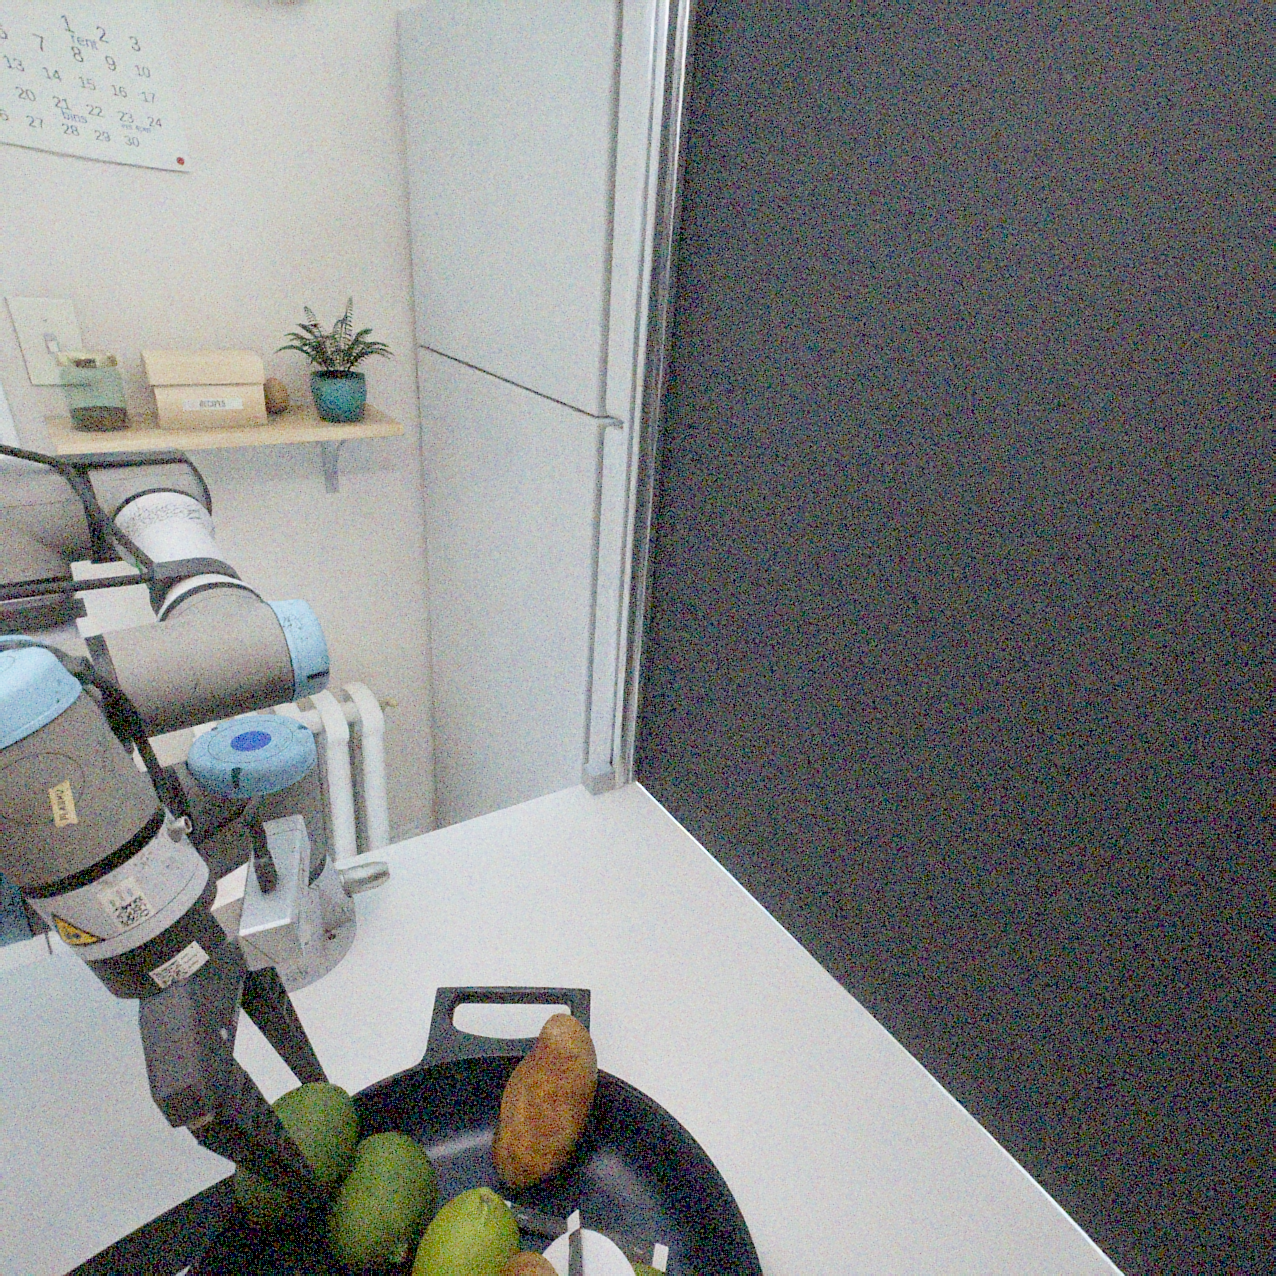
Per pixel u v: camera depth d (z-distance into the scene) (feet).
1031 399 1.680
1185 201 1.416
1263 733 1.454
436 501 5.141
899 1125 2.131
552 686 4.336
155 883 1.359
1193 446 1.459
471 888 2.751
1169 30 1.416
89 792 1.278
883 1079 2.239
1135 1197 1.842
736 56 2.177
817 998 2.453
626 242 3.114
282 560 5.081
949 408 1.836
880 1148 2.077
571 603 3.996
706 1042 2.300
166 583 1.800
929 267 1.817
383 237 4.706
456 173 4.091
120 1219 1.882
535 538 4.170
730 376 2.410
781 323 2.207
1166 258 1.447
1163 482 1.508
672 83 2.297
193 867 1.431
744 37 2.144
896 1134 2.111
